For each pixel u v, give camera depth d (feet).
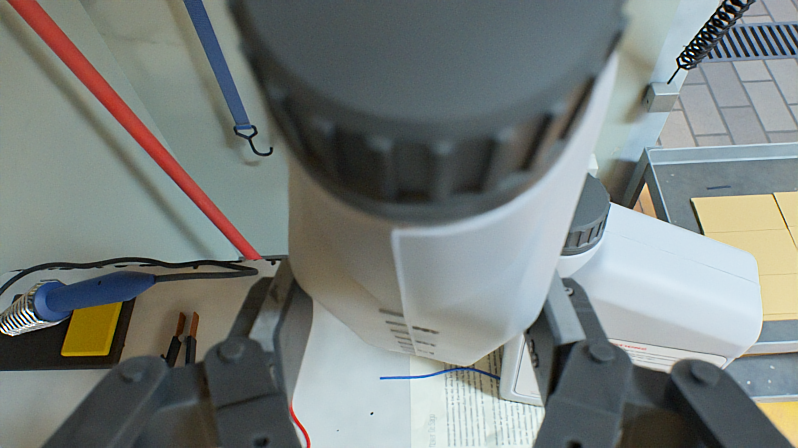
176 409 0.364
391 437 1.569
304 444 1.574
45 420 1.660
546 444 0.290
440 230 0.232
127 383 0.358
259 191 3.843
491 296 0.374
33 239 2.210
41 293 1.580
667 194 3.261
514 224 0.254
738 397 0.340
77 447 0.311
